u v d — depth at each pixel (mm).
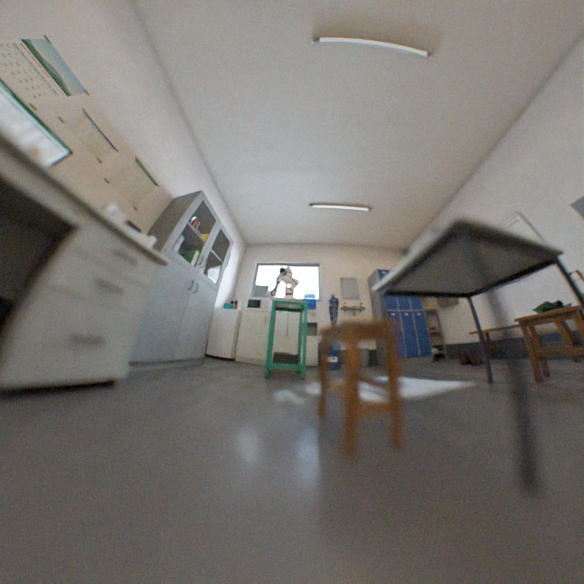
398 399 339
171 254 931
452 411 370
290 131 1246
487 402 333
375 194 1929
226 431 359
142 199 856
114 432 186
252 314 2181
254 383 975
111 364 367
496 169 808
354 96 838
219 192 2032
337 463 252
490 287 206
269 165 1671
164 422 309
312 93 865
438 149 1062
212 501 129
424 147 1105
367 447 300
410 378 1003
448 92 541
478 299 1309
